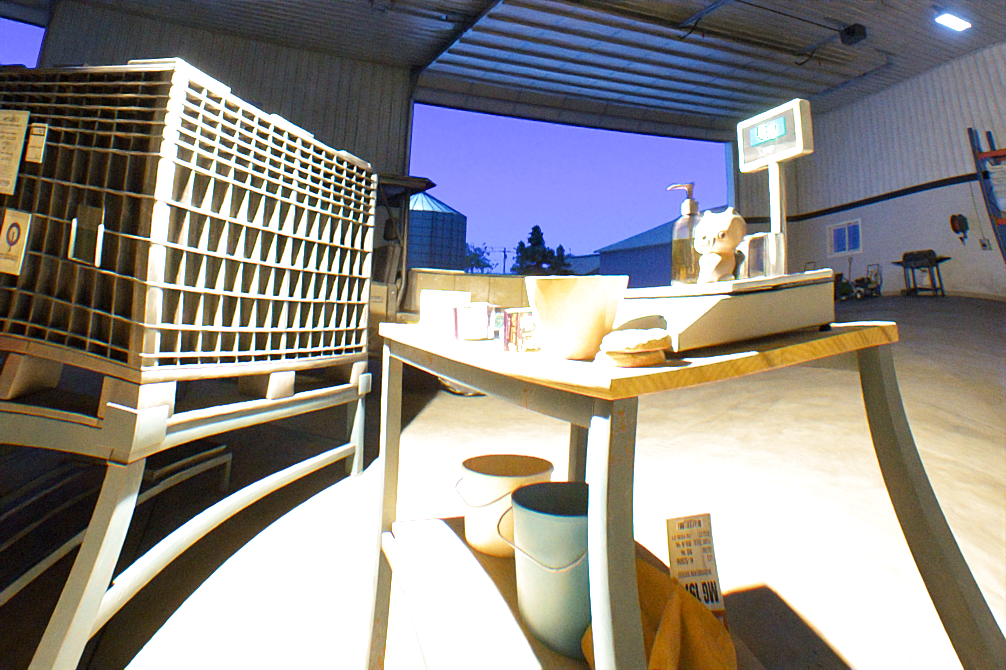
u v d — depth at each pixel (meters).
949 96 12.772
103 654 1.276
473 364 0.941
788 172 17.303
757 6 10.214
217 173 1.826
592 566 0.557
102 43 11.558
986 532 2.022
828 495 2.035
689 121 16.004
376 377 5.181
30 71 1.835
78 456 1.729
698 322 0.754
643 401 4.062
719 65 12.369
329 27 12.201
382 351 4.417
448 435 3.107
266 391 1.790
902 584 1.647
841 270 14.627
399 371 1.381
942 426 2.932
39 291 1.470
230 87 12.371
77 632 1.113
